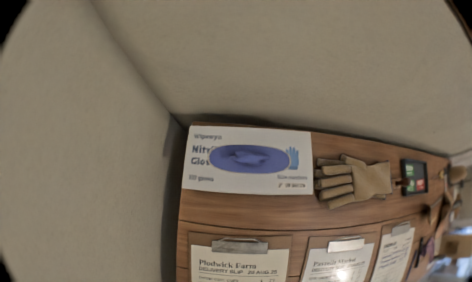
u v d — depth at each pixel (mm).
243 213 331
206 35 176
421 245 254
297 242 312
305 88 267
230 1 124
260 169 283
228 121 446
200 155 291
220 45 194
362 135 416
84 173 150
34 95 55
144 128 302
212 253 304
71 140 125
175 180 495
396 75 162
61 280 59
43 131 78
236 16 145
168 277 399
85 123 147
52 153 95
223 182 279
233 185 278
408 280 228
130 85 231
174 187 489
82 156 147
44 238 62
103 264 156
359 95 247
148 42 177
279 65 223
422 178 331
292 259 301
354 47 151
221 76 263
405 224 297
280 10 130
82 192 144
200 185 278
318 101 299
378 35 114
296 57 200
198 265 296
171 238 457
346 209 327
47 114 81
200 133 302
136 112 266
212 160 288
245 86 287
